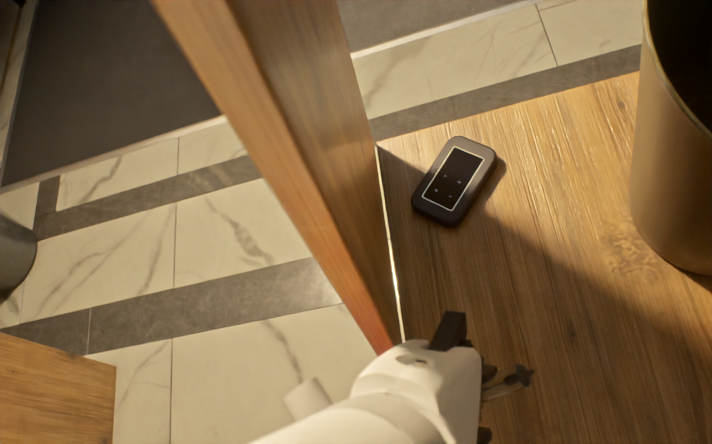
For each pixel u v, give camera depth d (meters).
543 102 0.701
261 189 1.724
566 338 0.587
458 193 0.674
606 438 0.540
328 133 0.318
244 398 1.480
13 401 1.280
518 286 0.624
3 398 1.256
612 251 0.606
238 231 1.692
